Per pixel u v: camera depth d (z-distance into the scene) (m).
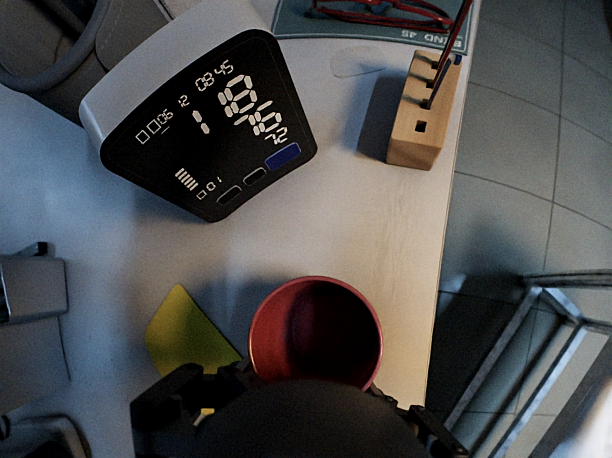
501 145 0.701
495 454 1.119
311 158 0.154
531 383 1.173
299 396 0.053
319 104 0.128
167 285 0.166
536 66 0.504
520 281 0.939
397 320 0.241
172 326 0.182
